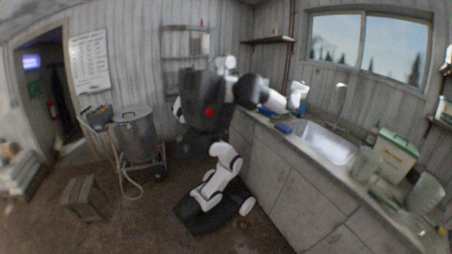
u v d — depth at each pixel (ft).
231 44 5.728
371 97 2.187
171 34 4.515
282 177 2.880
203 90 1.881
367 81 2.204
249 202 3.677
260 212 3.979
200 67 5.687
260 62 5.865
